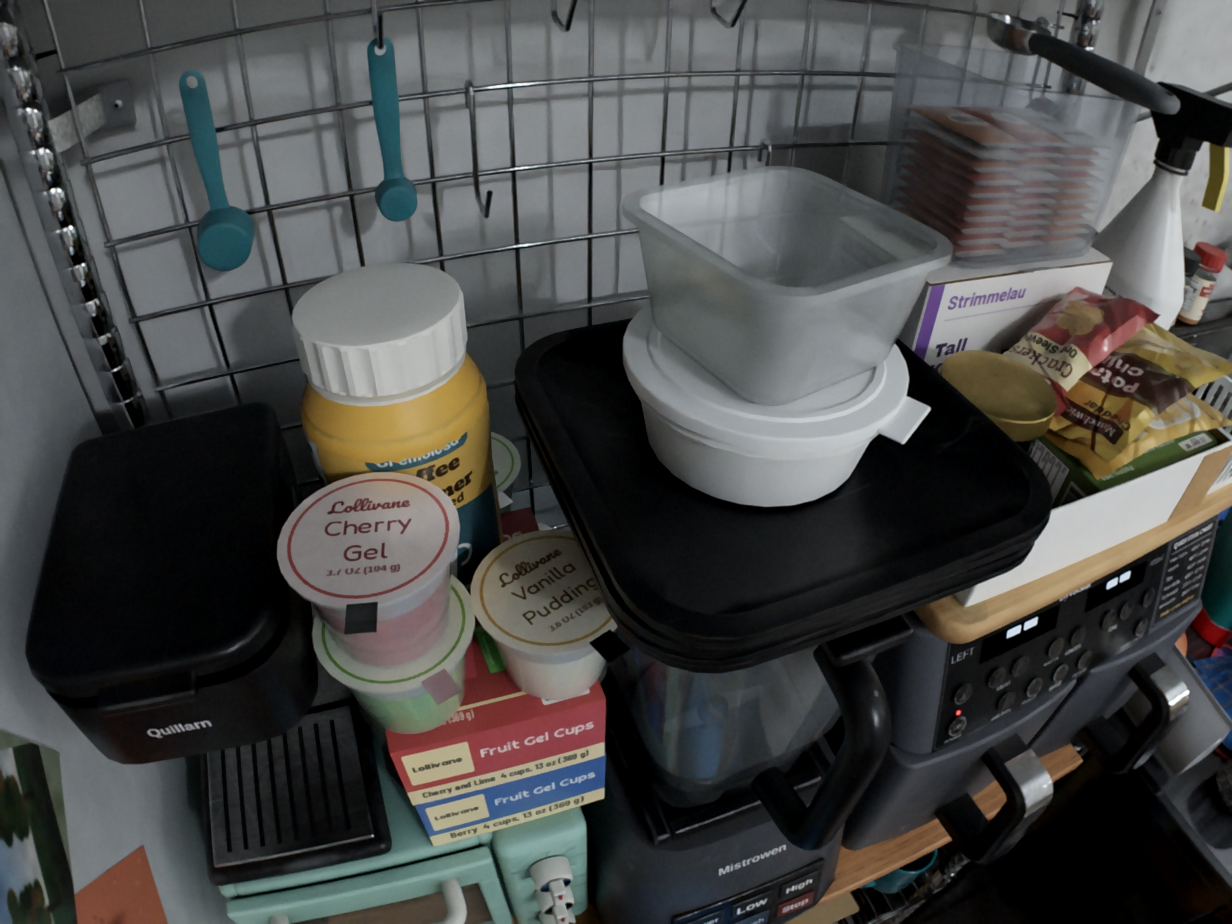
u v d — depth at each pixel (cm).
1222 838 58.6
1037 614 47.6
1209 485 46.3
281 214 49.5
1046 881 80.0
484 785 39.6
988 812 63.6
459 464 35.5
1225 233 88.4
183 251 48.3
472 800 40.3
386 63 38.2
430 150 45.0
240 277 51.2
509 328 61.8
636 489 31.7
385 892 41.4
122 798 37.2
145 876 36.3
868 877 59.8
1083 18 50.9
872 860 61.0
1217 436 45.2
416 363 31.8
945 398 35.9
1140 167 74.2
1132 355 44.6
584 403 36.2
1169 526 46.6
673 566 28.4
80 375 50.6
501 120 50.8
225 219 39.7
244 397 57.2
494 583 35.7
